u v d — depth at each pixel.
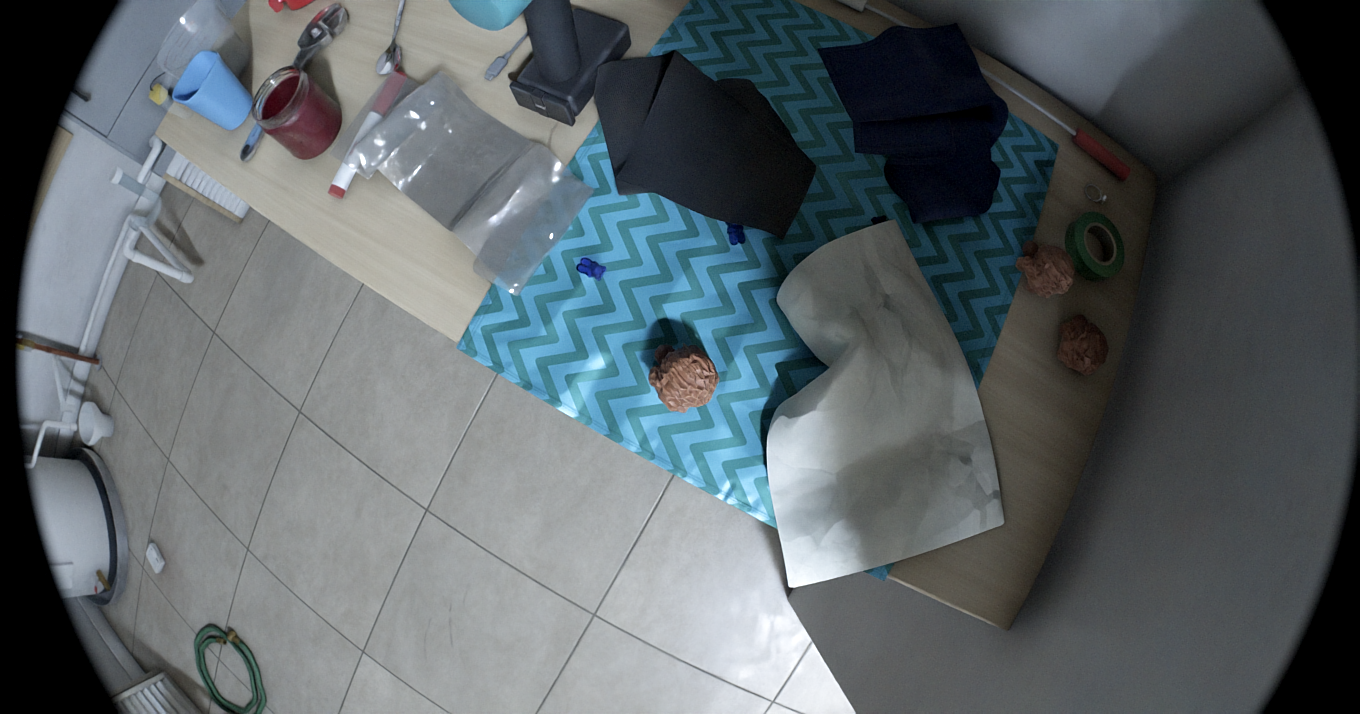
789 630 1.276
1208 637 0.221
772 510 0.444
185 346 1.408
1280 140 0.285
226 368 1.393
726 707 1.248
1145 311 0.472
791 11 0.513
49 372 1.182
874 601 0.812
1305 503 0.187
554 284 0.474
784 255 0.474
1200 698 0.198
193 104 0.426
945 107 0.464
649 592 1.296
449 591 1.298
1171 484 0.336
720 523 1.318
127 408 1.381
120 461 1.352
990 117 0.466
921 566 0.436
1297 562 0.175
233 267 1.441
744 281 0.471
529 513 1.327
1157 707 0.229
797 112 0.494
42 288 1.056
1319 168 0.228
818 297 0.421
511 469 1.343
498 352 0.466
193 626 1.268
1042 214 0.479
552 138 0.495
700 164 0.481
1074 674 0.331
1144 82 0.407
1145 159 0.495
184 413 1.375
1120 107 0.459
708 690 1.256
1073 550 0.427
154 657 1.240
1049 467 0.445
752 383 0.459
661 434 0.454
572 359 0.464
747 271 0.472
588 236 0.479
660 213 0.481
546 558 1.310
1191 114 0.393
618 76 0.494
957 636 0.536
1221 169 0.384
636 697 1.255
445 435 1.356
